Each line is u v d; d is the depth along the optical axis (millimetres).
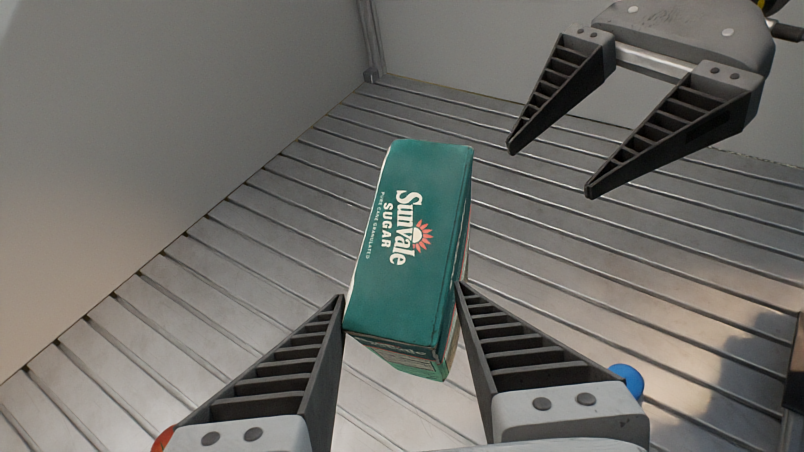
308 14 987
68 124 690
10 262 688
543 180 883
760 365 598
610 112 945
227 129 917
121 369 721
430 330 185
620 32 315
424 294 190
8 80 617
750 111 264
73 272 766
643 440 112
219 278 820
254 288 794
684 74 291
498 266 757
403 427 605
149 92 771
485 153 951
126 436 647
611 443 101
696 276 697
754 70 263
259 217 912
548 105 308
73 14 652
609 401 115
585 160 898
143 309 795
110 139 745
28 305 727
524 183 878
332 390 162
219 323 755
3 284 689
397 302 191
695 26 285
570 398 117
